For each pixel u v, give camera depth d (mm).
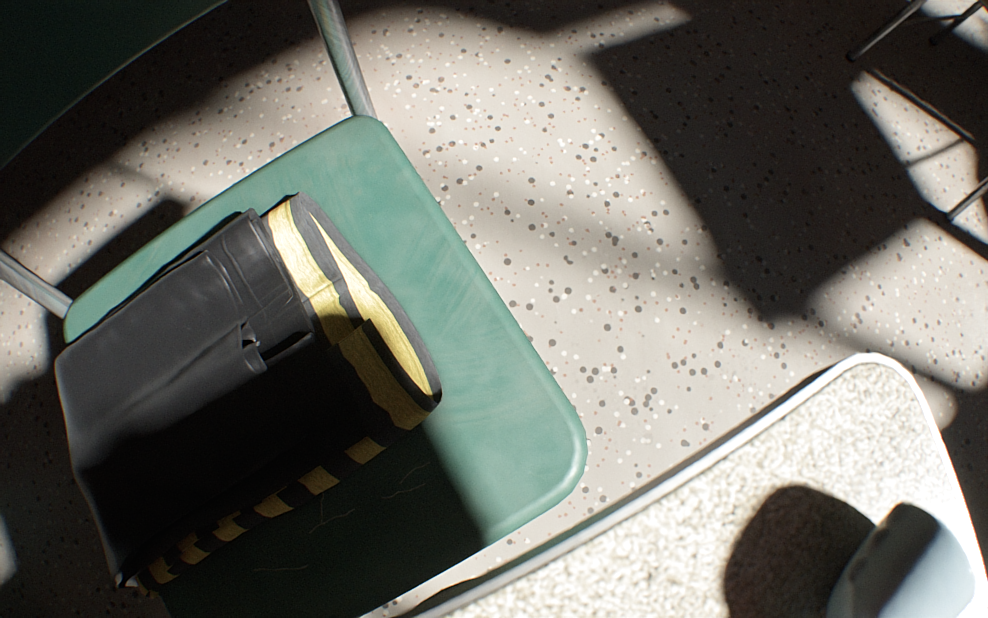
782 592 187
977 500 926
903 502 165
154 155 1015
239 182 493
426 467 446
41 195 993
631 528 191
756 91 1088
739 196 1033
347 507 437
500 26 1094
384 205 489
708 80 1087
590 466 925
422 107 1046
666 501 193
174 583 415
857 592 157
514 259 990
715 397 954
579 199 1017
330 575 426
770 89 1092
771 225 1024
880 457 198
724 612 185
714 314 984
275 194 488
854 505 194
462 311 472
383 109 1044
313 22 1088
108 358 435
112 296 464
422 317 470
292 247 473
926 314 1004
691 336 974
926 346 989
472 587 192
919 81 1138
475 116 1045
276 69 1060
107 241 975
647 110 1063
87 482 405
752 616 185
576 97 1062
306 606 419
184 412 402
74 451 413
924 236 1041
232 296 450
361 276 474
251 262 456
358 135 502
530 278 984
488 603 184
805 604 186
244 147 1021
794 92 1095
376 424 445
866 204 1047
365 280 473
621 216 1014
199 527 401
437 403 440
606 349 965
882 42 1157
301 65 1063
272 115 1037
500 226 1001
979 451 948
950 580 139
